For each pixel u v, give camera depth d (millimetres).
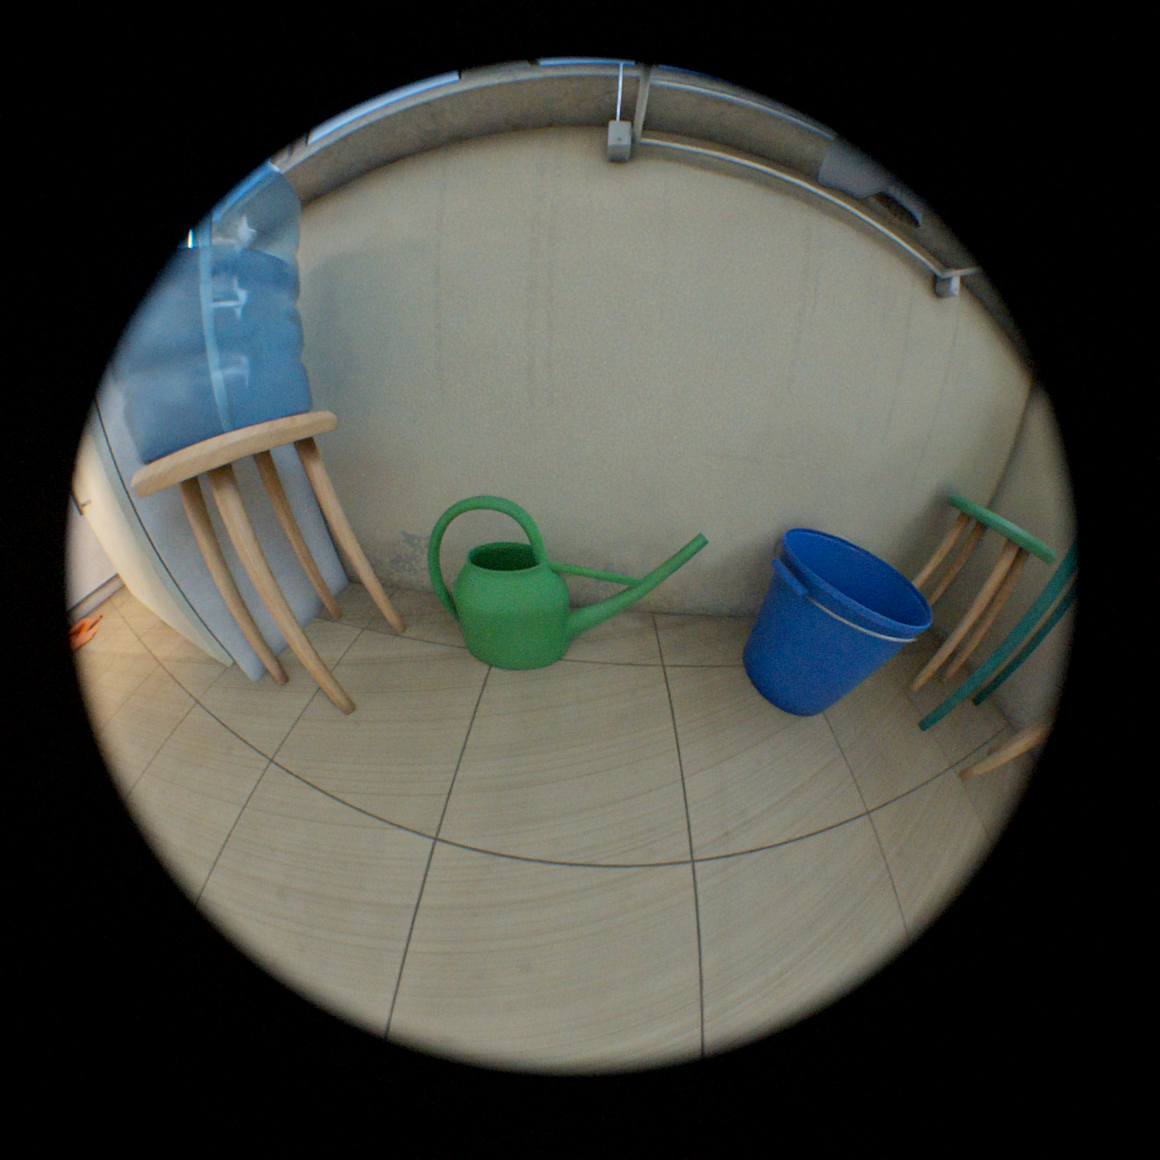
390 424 424
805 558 465
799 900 148
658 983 105
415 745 340
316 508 517
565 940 152
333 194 151
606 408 399
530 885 205
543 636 442
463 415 416
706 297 282
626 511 496
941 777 194
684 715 409
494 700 426
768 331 293
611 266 273
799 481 423
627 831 264
